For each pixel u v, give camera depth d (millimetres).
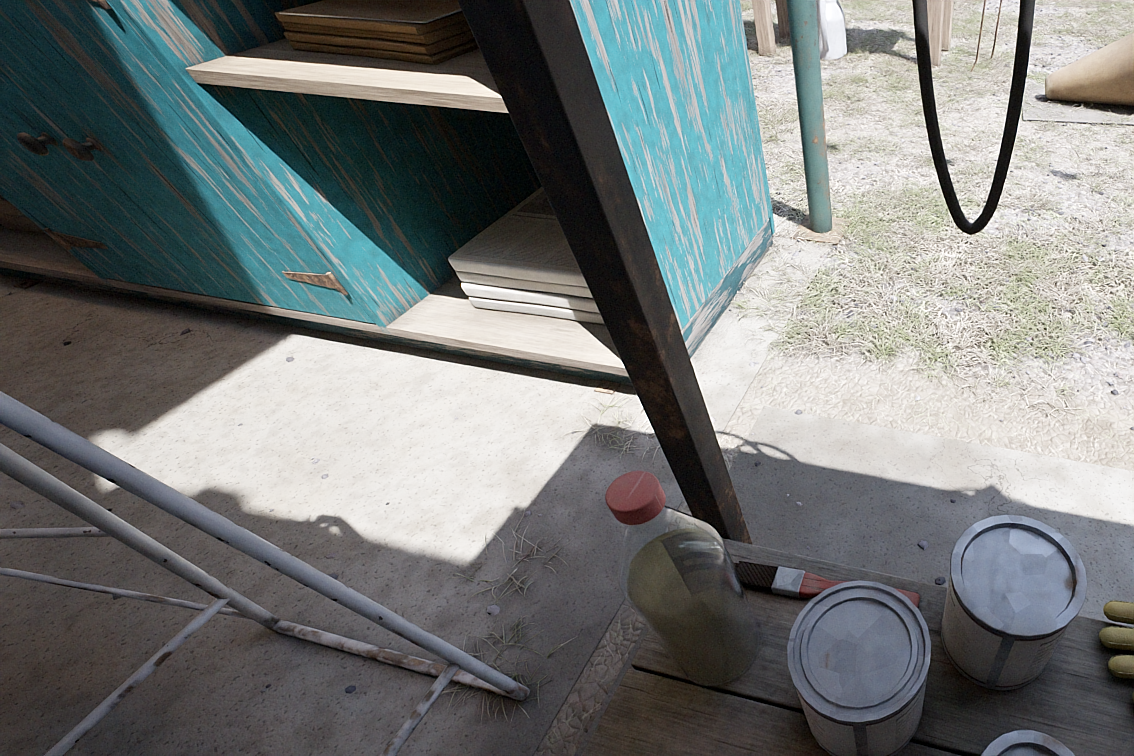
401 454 1005
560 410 1077
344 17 781
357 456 1002
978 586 459
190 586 838
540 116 313
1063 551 477
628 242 379
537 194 1226
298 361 1172
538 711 722
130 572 853
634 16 842
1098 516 915
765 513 921
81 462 410
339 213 991
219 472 979
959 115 2074
